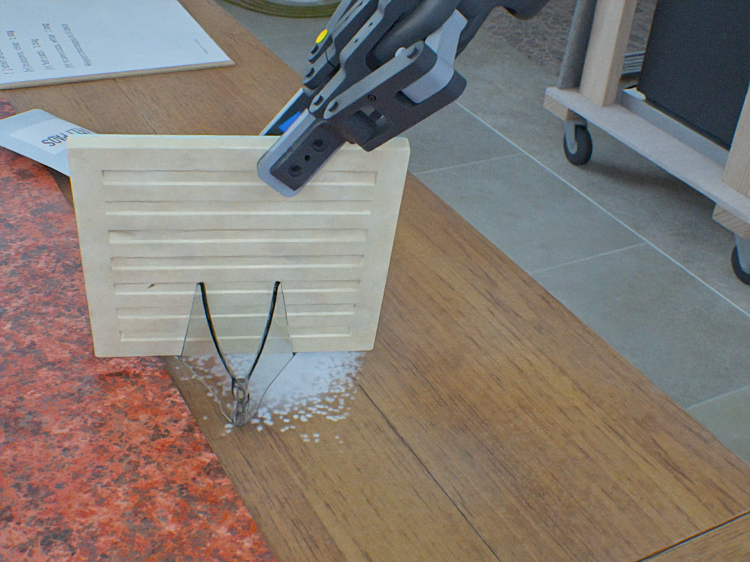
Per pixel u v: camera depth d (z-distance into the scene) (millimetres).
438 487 506
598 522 495
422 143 2563
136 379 551
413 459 521
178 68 910
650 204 2391
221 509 478
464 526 486
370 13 449
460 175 2435
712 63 2151
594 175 2493
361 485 503
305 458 516
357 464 515
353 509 489
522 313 639
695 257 2204
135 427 520
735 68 2100
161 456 504
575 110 2391
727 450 547
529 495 507
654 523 498
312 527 478
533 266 2119
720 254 2224
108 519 468
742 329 1989
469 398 566
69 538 457
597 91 2397
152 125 817
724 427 1738
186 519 472
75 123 809
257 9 3259
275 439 525
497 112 2761
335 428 536
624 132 2288
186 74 908
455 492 504
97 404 532
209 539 463
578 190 2420
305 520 481
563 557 475
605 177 2489
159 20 1005
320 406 549
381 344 600
